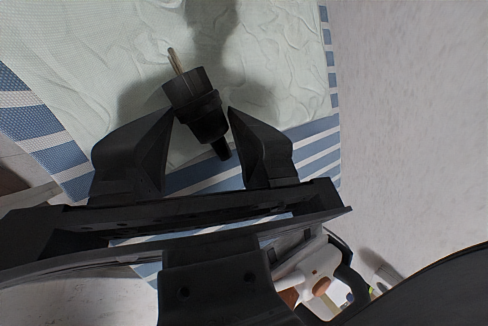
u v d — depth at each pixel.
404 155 0.219
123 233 0.064
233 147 0.163
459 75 0.137
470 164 0.151
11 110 0.083
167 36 0.108
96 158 0.054
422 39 0.148
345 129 0.310
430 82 0.156
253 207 0.075
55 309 0.187
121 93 0.106
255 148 0.089
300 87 0.176
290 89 0.171
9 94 0.081
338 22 0.221
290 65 0.162
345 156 0.337
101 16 0.087
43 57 0.081
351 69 0.243
